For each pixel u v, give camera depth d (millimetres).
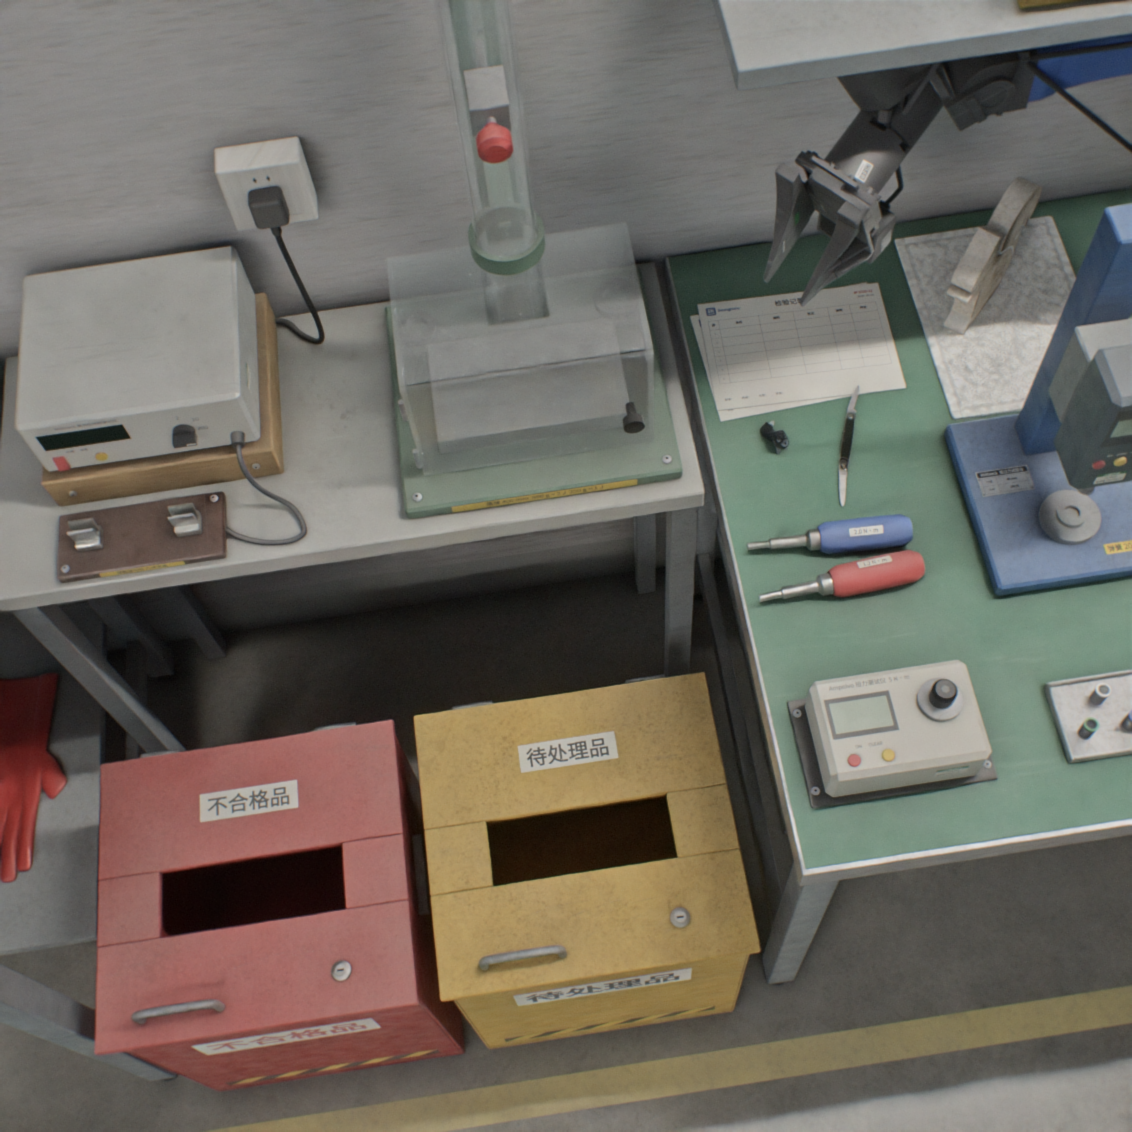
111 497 1499
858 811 1296
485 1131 1932
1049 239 1591
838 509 1447
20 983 1492
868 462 1471
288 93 1332
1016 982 1984
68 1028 1603
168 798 1677
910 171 1553
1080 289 1230
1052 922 2020
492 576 2273
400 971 1565
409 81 1340
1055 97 1483
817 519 1443
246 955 1584
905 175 1558
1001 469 1428
